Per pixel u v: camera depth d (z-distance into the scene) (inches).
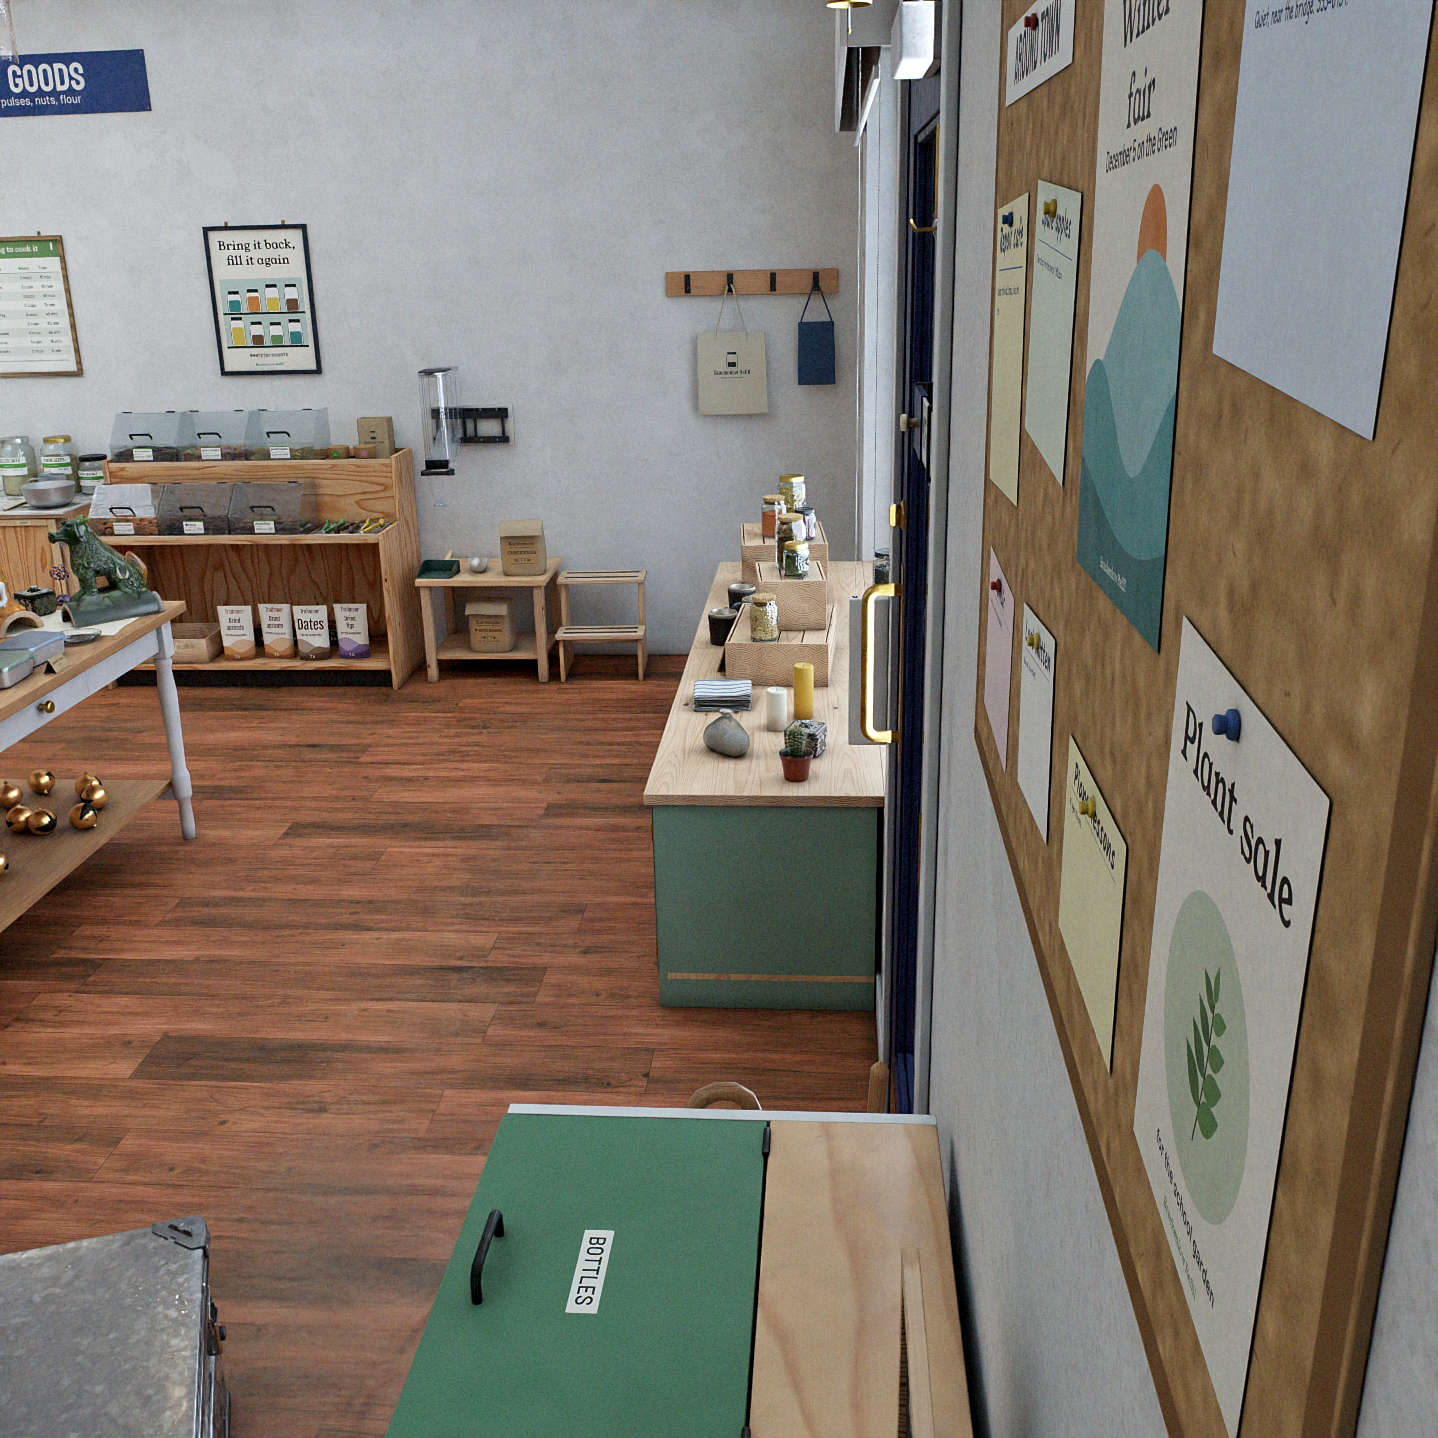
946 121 57.52
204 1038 137.34
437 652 245.98
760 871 135.43
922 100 80.83
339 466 240.61
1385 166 12.67
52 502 237.52
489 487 250.89
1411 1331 12.58
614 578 243.24
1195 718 19.23
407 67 229.45
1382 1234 13.05
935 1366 46.43
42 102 235.45
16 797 172.80
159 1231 89.45
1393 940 12.53
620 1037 135.90
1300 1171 14.95
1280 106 15.64
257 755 212.57
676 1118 59.95
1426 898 11.95
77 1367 78.76
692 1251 51.99
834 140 227.93
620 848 177.51
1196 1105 19.06
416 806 192.12
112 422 252.49
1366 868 13.17
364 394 247.30
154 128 235.61
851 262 233.79
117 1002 144.21
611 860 174.19
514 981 146.55
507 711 229.39
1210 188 18.65
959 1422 44.22
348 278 241.08
